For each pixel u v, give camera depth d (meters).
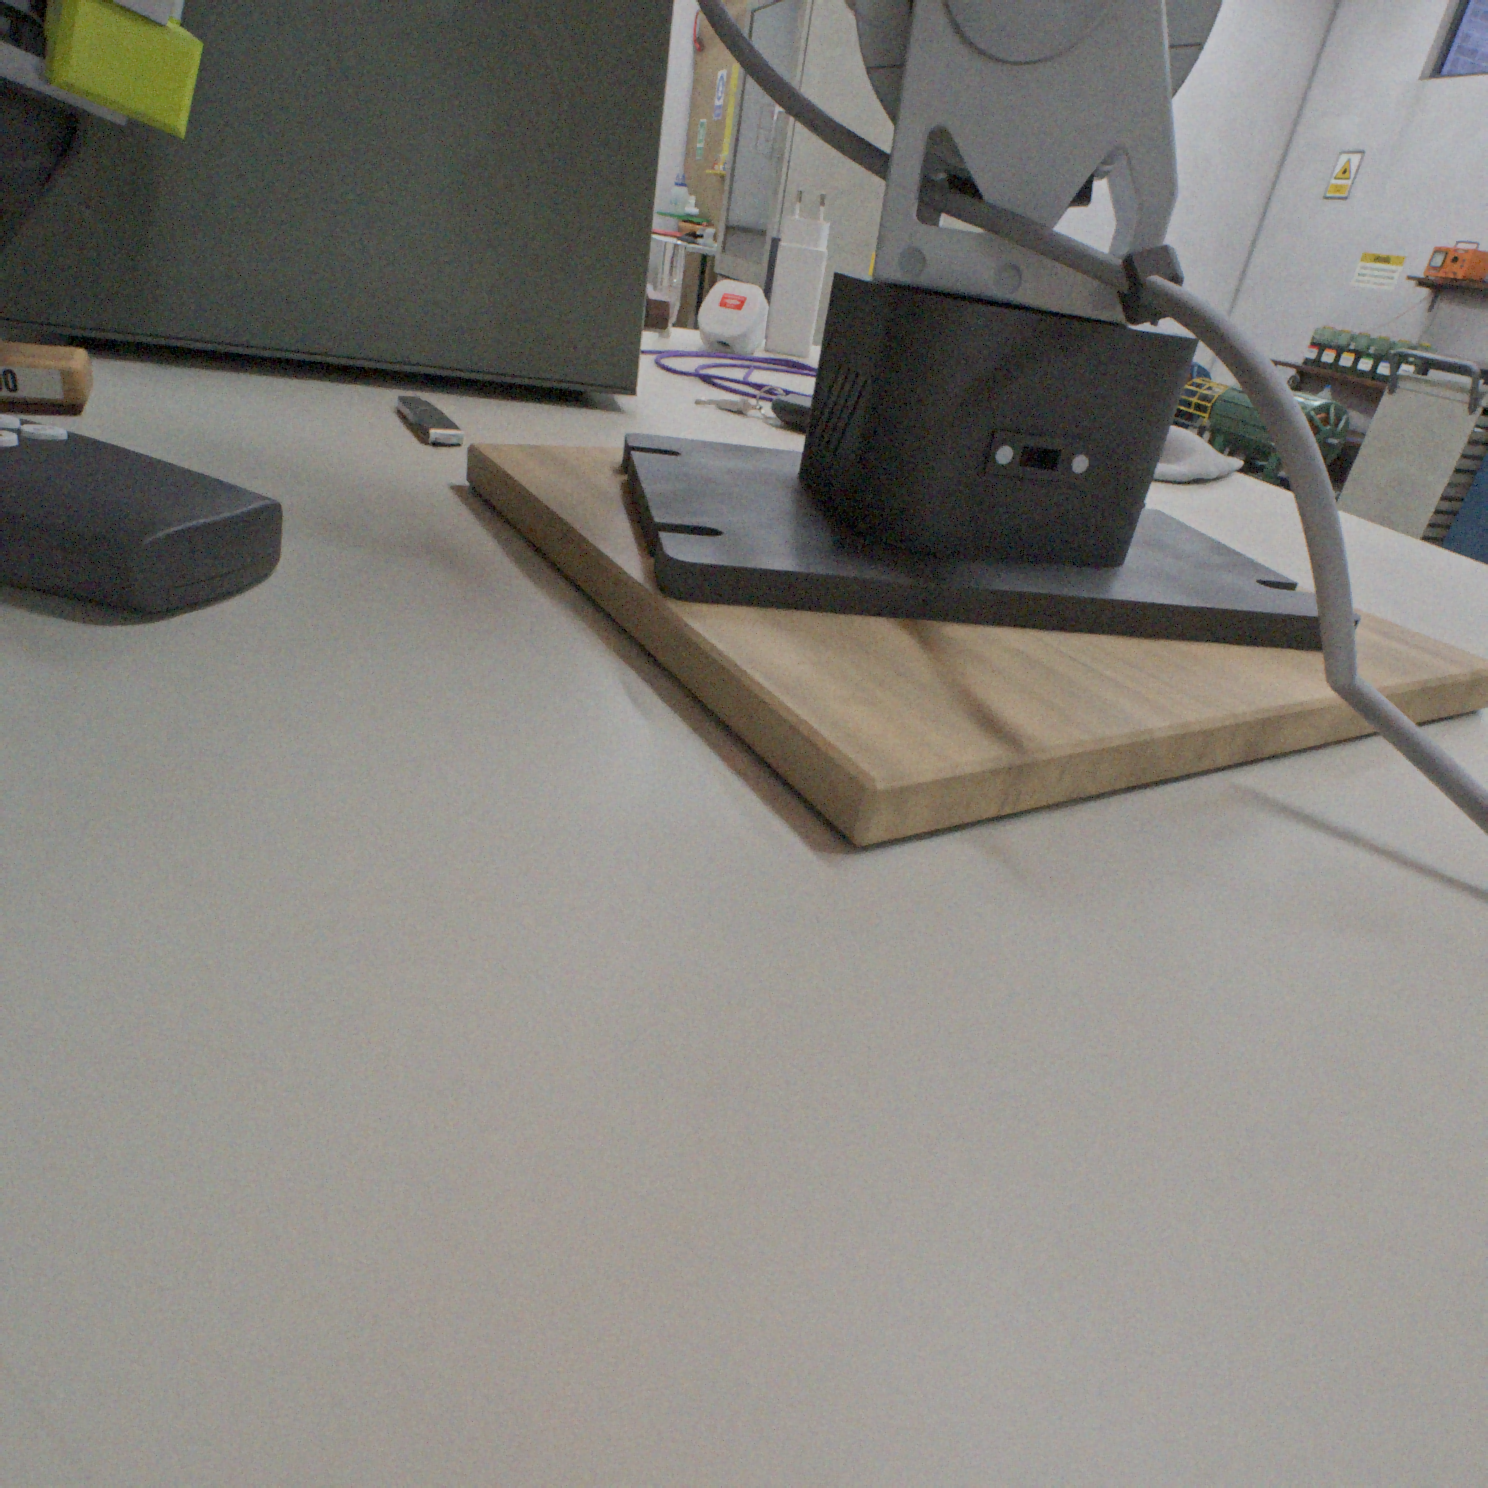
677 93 5.859
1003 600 0.231
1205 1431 0.089
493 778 0.168
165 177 0.383
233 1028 0.113
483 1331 0.087
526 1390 0.084
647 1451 0.081
